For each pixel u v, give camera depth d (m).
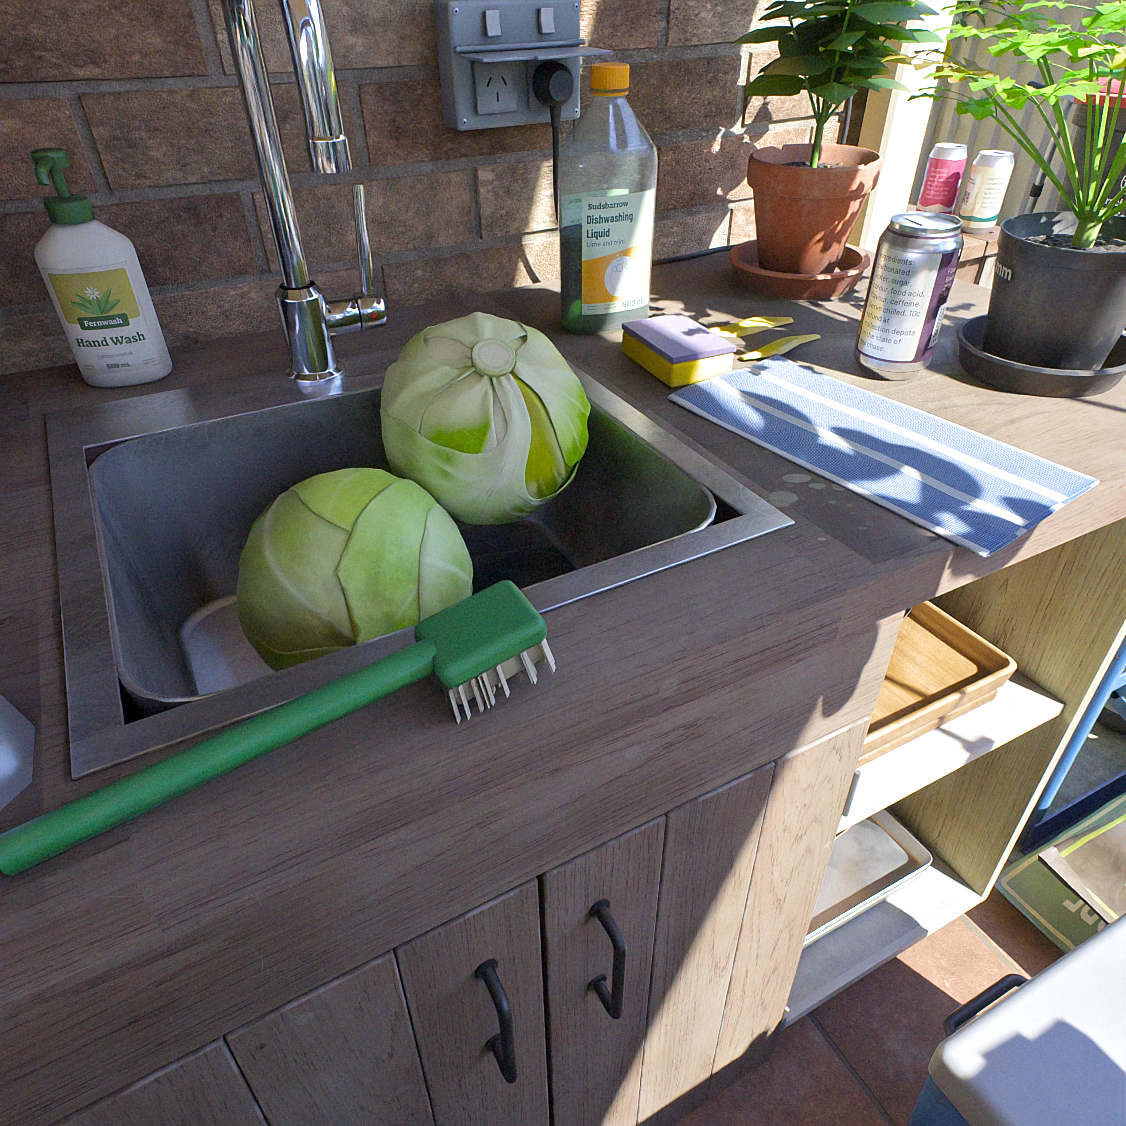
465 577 0.602
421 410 0.615
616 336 0.834
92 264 0.681
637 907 0.647
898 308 0.693
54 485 0.598
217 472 0.702
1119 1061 0.795
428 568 0.573
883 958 1.125
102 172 0.743
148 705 0.433
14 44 0.673
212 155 0.772
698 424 0.673
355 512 0.566
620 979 0.614
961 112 0.703
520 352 0.642
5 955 0.331
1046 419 0.670
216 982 0.448
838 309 0.886
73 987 0.399
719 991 0.830
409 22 0.793
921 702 0.931
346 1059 0.553
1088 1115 0.760
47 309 0.777
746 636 0.467
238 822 0.366
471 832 0.489
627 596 0.491
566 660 0.447
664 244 1.057
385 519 0.569
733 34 0.956
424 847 0.475
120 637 0.470
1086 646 0.932
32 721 0.417
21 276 0.752
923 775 0.893
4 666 0.450
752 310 0.889
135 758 0.395
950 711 0.919
